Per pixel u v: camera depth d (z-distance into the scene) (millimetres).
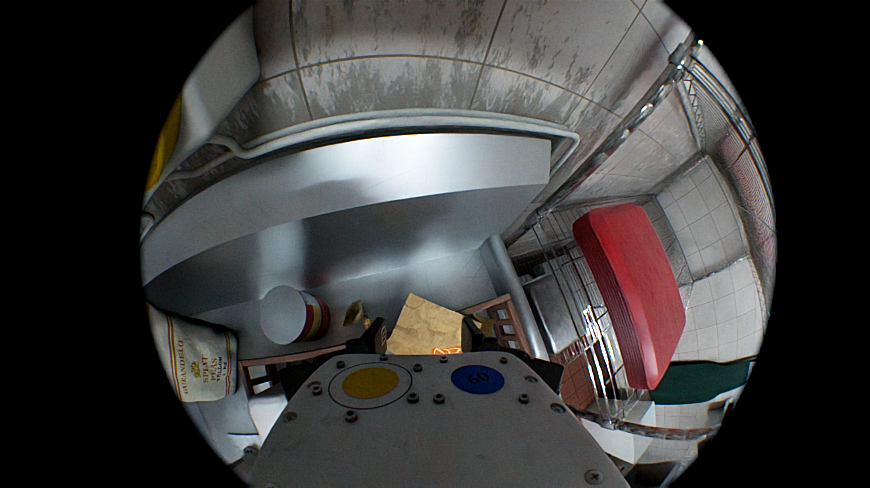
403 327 246
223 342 179
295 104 97
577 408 348
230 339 203
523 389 55
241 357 214
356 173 158
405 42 91
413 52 101
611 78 143
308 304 243
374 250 273
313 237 185
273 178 125
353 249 246
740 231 266
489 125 158
